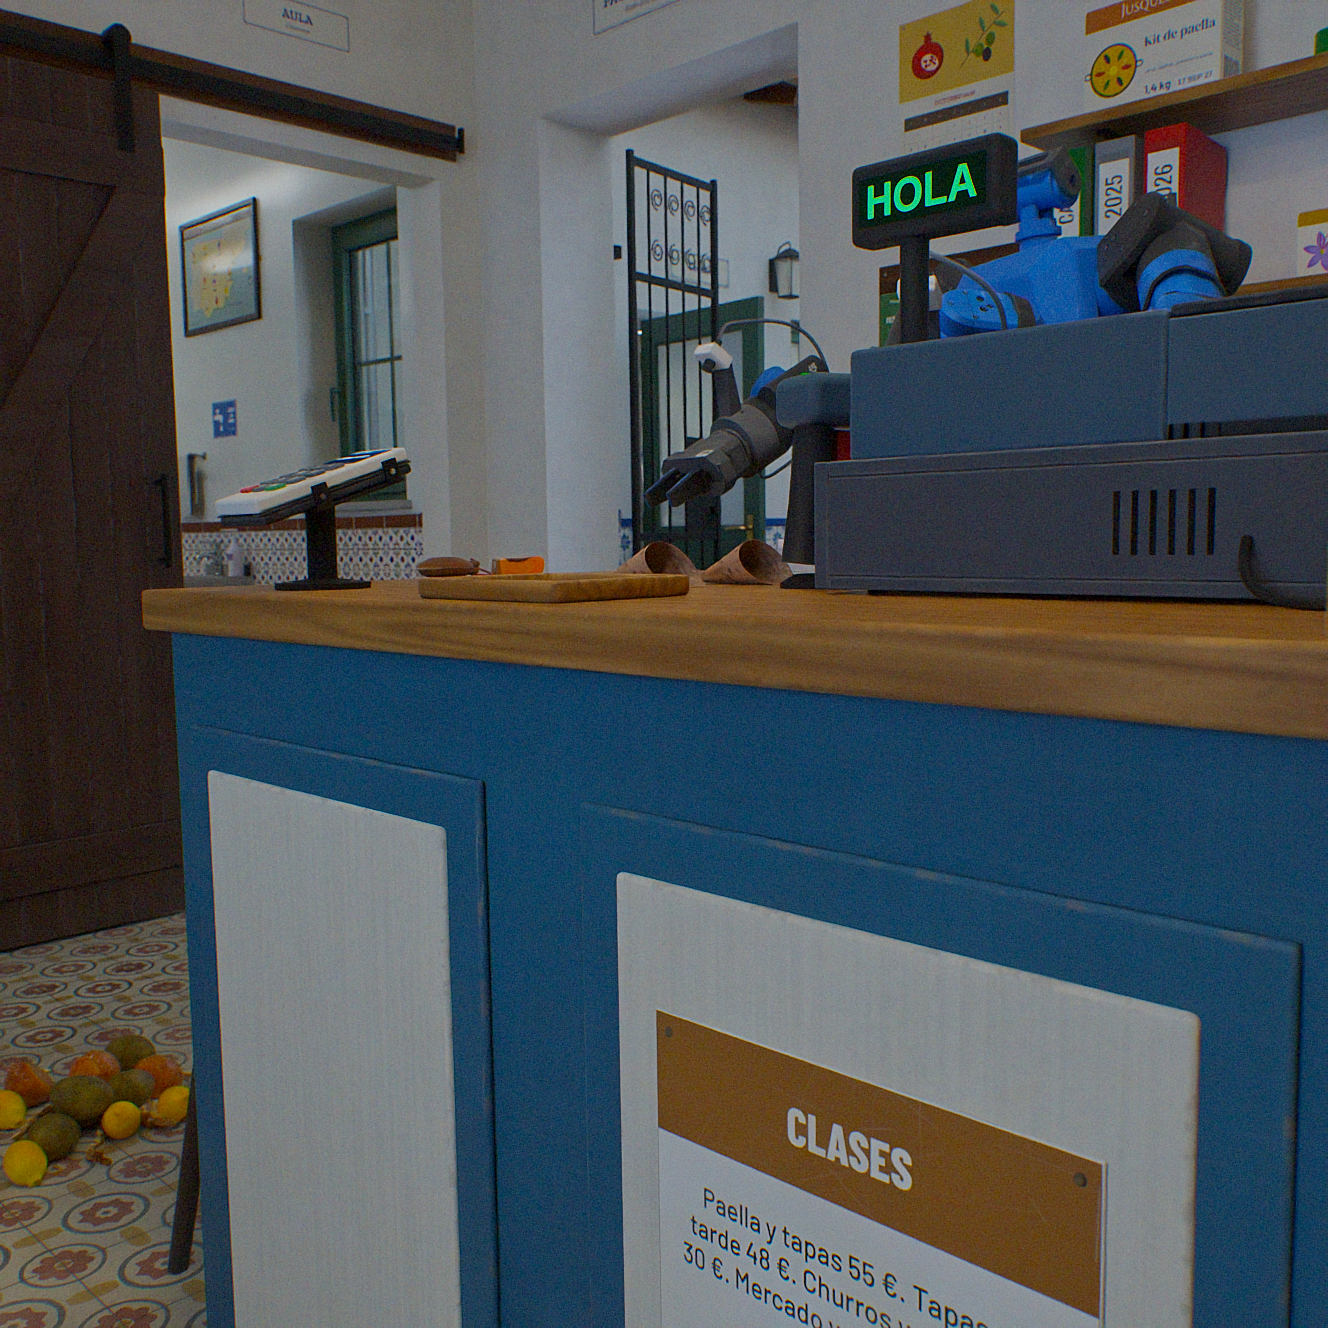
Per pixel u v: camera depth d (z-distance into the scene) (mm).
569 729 886
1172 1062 590
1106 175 2459
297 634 1092
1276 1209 567
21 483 3140
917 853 694
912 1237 696
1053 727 632
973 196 928
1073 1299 631
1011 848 654
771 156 7210
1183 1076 587
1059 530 854
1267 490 760
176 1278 1777
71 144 3176
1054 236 1800
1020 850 651
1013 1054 648
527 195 3982
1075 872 630
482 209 4139
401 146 3922
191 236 5489
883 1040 704
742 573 1190
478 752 961
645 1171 848
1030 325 1328
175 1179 2053
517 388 4088
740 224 7063
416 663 1008
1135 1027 601
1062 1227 632
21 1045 2611
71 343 3203
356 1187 1110
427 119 3982
